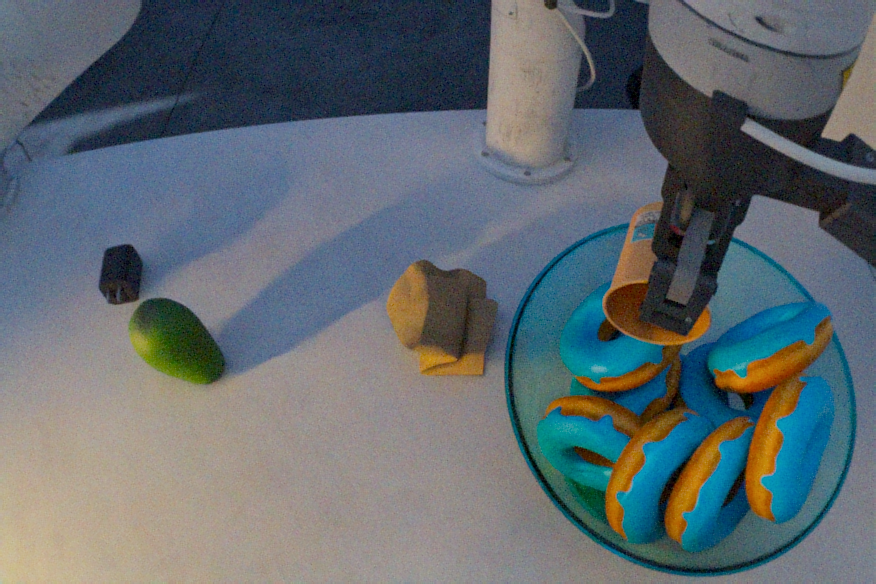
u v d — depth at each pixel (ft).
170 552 1.440
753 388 1.135
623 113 2.399
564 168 2.160
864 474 1.488
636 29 7.225
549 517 1.503
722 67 0.498
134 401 1.698
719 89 0.523
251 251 2.013
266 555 1.449
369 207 2.110
